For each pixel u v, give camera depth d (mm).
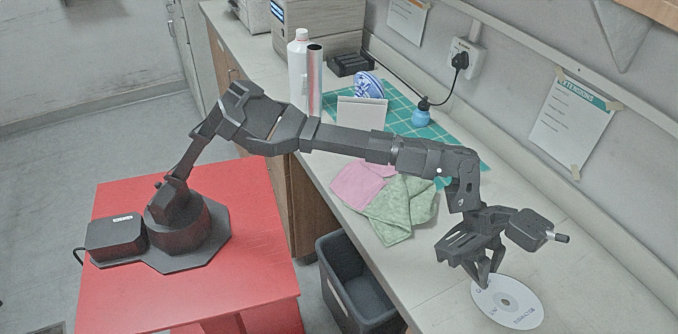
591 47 687
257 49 1379
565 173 832
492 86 952
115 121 2458
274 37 1324
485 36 920
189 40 1925
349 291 1627
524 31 815
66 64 2225
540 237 429
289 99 1138
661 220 654
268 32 1498
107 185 878
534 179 899
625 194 711
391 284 691
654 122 605
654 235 674
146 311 654
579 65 705
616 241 740
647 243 691
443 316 648
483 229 506
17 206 1860
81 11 2082
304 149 512
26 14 1921
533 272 722
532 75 834
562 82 761
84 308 646
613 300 677
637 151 665
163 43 2473
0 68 2013
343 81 1235
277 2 1182
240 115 489
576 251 764
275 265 745
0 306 1435
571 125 773
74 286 1556
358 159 922
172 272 713
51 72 2204
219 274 723
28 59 2079
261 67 1278
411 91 1210
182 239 714
